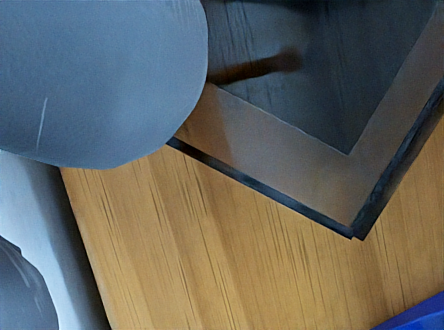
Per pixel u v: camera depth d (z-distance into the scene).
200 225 0.352
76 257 0.402
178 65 0.068
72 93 0.065
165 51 0.067
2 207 0.336
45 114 0.066
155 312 0.372
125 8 0.064
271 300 0.362
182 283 0.364
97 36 0.064
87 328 0.402
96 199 0.353
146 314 0.373
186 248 0.357
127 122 0.068
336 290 0.356
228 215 0.348
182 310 0.370
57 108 0.066
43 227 0.371
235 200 0.345
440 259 0.344
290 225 0.346
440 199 0.333
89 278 0.414
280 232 0.348
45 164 0.384
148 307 0.371
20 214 0.351
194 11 0.069
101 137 0.068
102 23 0.064
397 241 0.343
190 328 0.373
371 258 0.347
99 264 0.366
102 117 0.067
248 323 0.368
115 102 0.066
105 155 0.071
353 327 0.362
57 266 0.379
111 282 0.368
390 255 0.346
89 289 0.412
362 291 0.354
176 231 0.354
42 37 0.062
